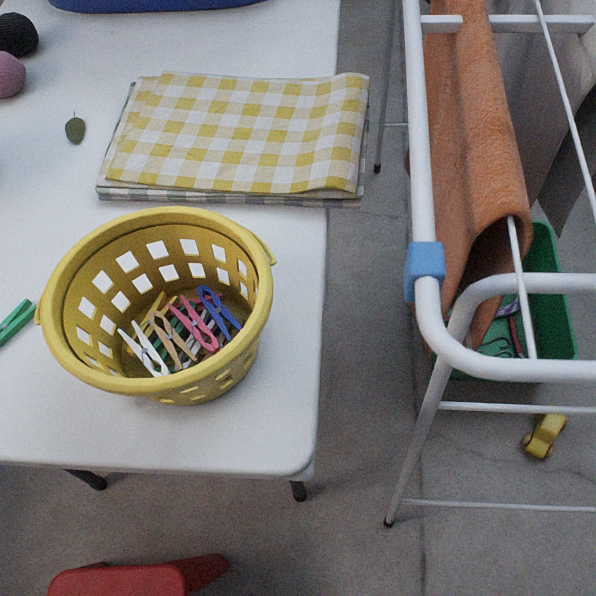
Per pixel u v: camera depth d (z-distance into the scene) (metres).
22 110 0.763
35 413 0.528
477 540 1.107
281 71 0.770
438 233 0.566
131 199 0.656
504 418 1.232
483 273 0.547
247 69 0.777
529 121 0.665
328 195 0.622
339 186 0.609
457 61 0.523
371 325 1.373
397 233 1.517
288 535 1.134
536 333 1.329
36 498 1.204
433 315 0.357
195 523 1.158
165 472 0.504
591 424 1.213
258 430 0.506
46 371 0.551
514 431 1.216
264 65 0.779
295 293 0.580
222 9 0.858
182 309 0.550
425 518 1.135
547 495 1.142
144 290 0.594
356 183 0.621
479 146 0.441
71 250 0.478
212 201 0.646
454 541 1.109
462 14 0.530
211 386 0.479
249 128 0.681
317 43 0.798
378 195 1.592
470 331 0.608
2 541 1.160
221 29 0.830
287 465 0.488
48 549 1.147
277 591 1.082
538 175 0.656
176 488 1.198
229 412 0.516
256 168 0.645
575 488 1.146
